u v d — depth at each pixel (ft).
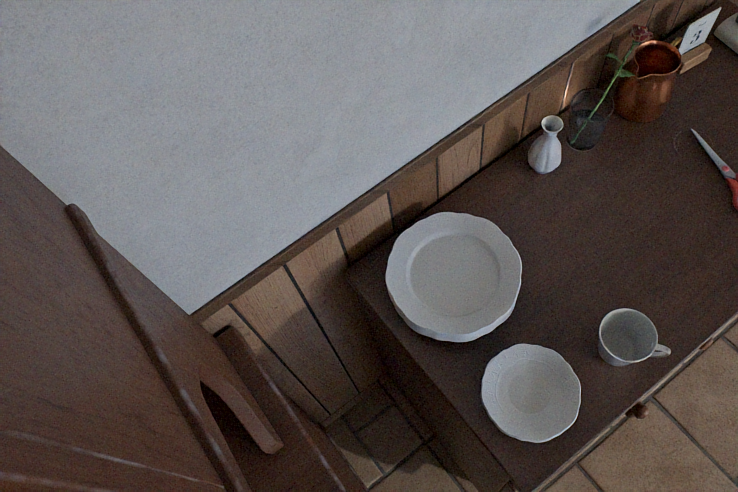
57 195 1.874
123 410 1.112
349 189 2.926
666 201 3.406
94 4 1.520
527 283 3.280
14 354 0.851
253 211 2.571
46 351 0.964
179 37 1.742
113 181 1.975
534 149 3.426
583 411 2.955
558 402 2.931
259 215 2.619
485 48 2.776
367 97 2.494
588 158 3.584
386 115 2.671
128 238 2.213
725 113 3.620
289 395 4.437
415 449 5.527
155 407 1.310
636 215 3.388
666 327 3.093
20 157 1.699
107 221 2.086
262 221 2.666
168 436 1.257
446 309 3.131
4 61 1.481
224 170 2.272
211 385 2.448
